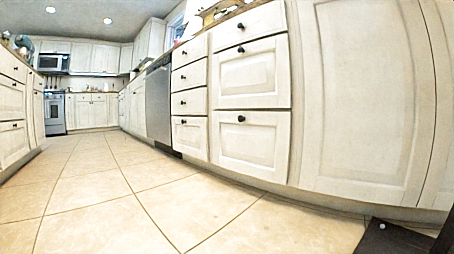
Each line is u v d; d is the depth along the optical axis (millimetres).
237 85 649
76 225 306
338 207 481
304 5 418
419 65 221
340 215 448
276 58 520
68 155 980
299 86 496
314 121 456
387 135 309
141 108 1566
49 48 1617
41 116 902
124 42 3239
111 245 289
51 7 1042
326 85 426
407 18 212
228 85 682
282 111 547
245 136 644
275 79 540
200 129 839
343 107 393
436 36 162
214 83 739
